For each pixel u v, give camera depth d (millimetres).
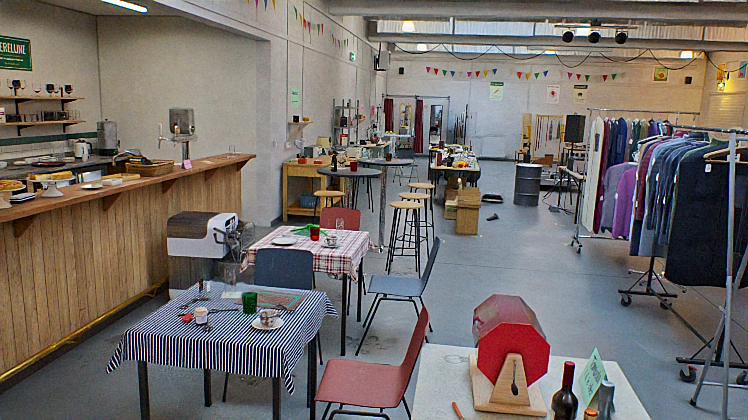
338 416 3082
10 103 6063
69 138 7038
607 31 12338
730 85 15135
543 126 17820
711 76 16340
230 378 3454
